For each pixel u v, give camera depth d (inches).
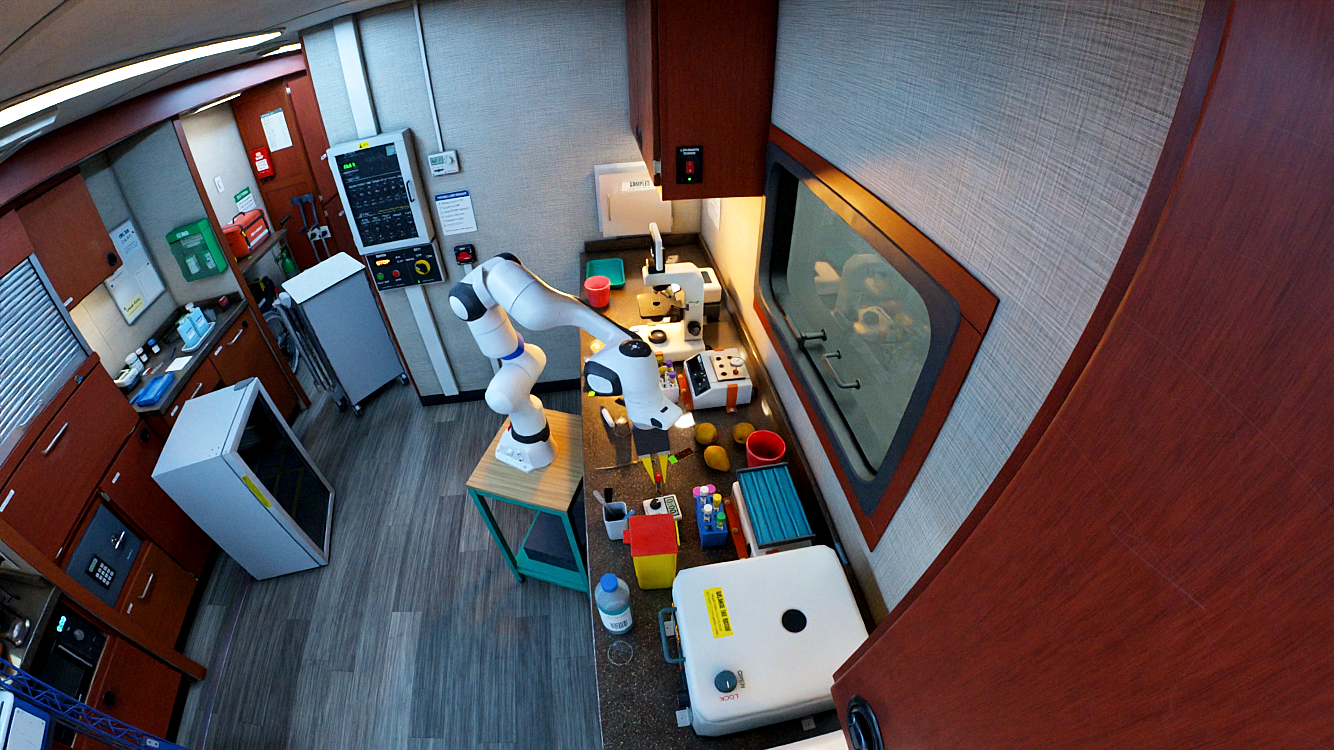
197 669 56.28
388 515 88.21
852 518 40.96
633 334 45.15
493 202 83.19
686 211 90.70
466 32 62.70
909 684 9.95
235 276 83.50
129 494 54.32
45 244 39.40
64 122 31.13
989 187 20.38
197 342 74.10
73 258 45.77
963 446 25.29
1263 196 2.40
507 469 61.91
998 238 20.51
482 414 109.96
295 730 54.73
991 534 7.33
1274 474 2.56
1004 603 6.90
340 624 70.04
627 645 38.66
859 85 30.17
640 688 35.81
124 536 52.20
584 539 74.92
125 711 38.44
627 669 37.04
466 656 68.38
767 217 54.86
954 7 18.91
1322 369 2.04
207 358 74.65
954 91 21.05
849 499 40.91
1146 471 4.25
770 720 30.38
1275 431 2.56
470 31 62.74
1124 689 4.18
